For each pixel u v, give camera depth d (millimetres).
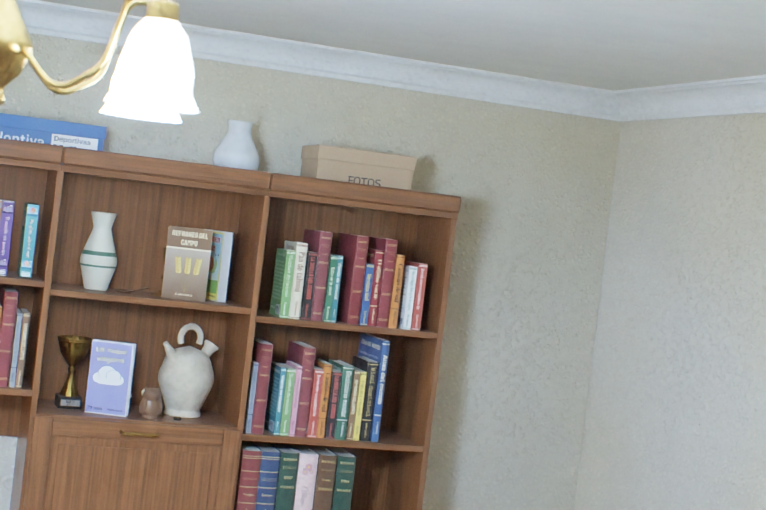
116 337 4274
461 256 4609
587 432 4749
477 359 4647
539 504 4745
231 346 4287
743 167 4026
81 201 4220
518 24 3446
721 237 4096
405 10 3438
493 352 4662
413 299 4281
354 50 4371
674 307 4303
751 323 3907
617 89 4587
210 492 4080
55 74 4185
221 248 4196
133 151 4268
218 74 4333
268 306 4412
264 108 4383
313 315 4187
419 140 4542
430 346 4324
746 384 3899
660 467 4282
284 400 4174
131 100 1764
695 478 4092
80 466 3957
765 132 3940
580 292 4746
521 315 4685
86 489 3966
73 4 4071
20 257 3987
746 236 3975
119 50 4238
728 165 4101
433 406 4287
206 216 4337
